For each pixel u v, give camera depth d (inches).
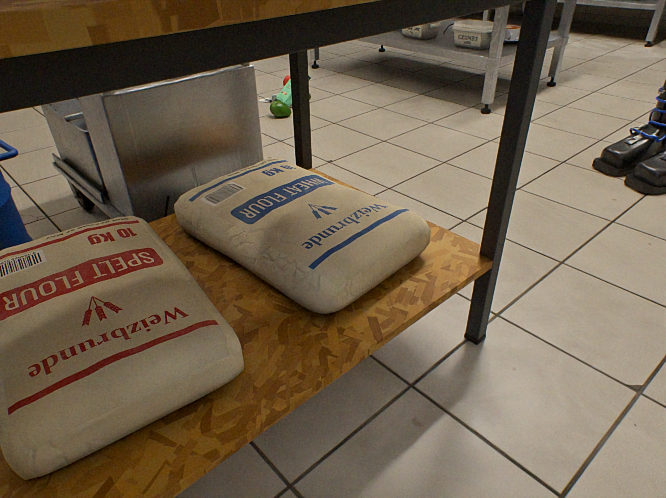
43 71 12.83
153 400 24.10
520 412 36.02
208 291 34.46
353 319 31.78
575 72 110.48
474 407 36.44
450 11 22.53
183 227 39.62
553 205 61.18
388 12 20.00
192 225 38.24
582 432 34.61
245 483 31.90
